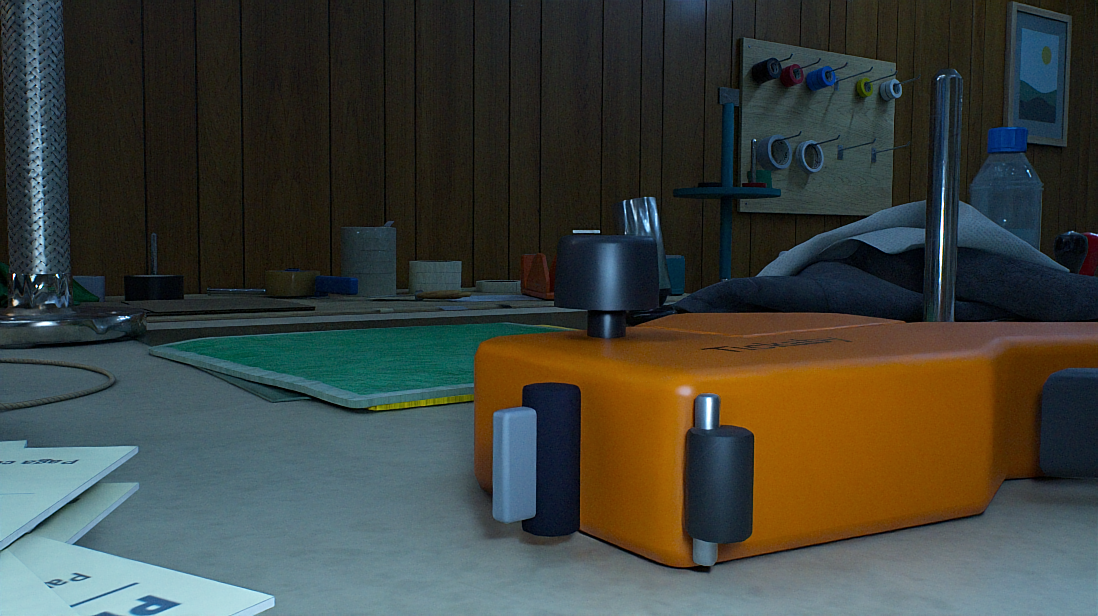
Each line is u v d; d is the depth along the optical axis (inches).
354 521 7.00
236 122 82.47
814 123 121.17
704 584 5.77
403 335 18.22
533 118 98.99
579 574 5.92
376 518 7.08
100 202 76.95
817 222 123.61
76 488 4.52
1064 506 7.53
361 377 12.68
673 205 110.08
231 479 8.18
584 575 5.91
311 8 85.50
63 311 19.02
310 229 86.63
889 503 6.64
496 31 95.99
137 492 7.75
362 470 8.54
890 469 6.62
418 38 91.37
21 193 18.63
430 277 82.78
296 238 85.97
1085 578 5.92
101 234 77.13
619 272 7.50
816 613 5.33
